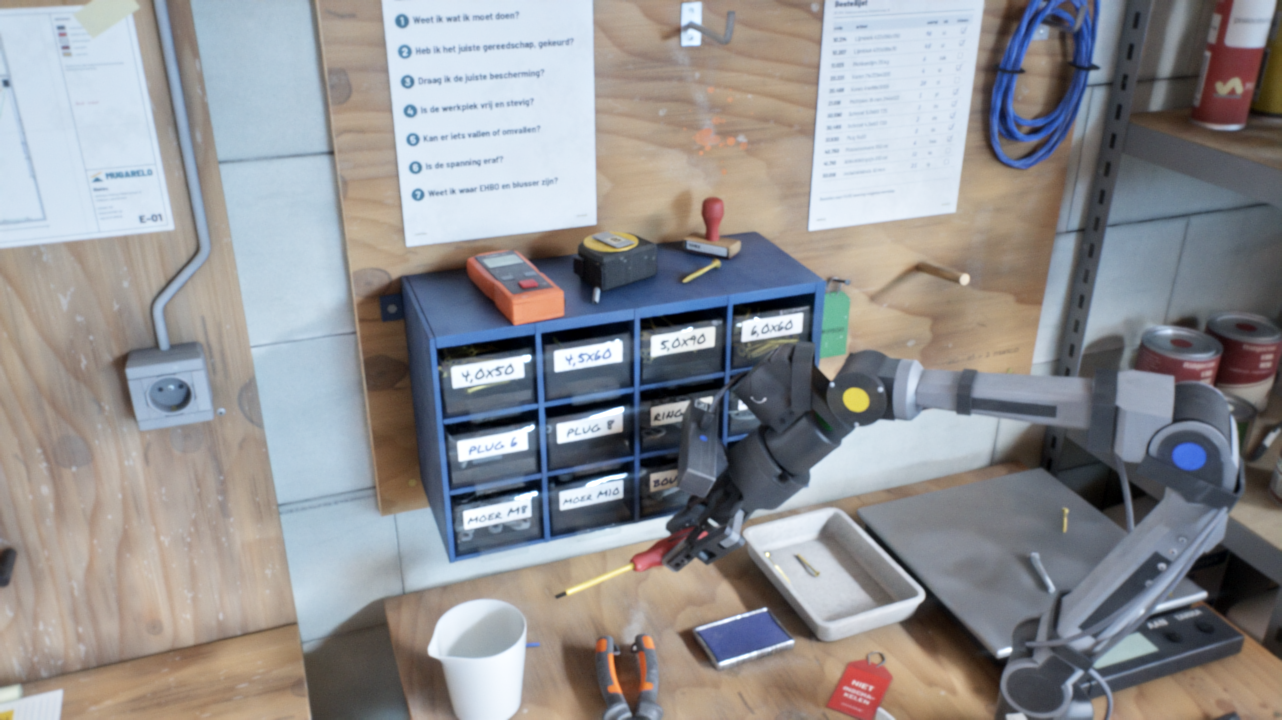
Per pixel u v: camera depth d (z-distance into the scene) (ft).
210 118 3.342
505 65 3.583
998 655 3.853
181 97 3.257
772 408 3.344
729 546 3.421
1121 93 4.533
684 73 3.825
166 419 3.529
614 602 4.299
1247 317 5.195
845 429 3.299
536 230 3.867
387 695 4.577
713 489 3.628
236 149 3.459
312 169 3.567
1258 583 5.625
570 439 3.631
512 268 3.578
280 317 3.736
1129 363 5.346
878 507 4.666
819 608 4.254
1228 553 5.386
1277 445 4.852
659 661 3.994
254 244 3.602
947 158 4.368
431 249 3.765
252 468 3.868
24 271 3.331
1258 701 3.818
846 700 3.811
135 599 3.919
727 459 3.486
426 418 3.658
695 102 3.886
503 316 3.446
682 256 3.938
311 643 4.334
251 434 3.813
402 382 3.936
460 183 3.696
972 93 4.289
